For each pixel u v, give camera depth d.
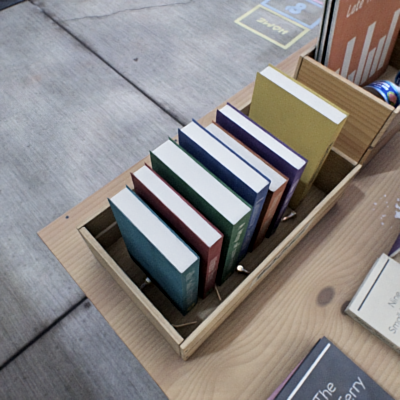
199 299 0.577
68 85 1.919
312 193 0.693
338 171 0.629
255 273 0.488
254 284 0.546
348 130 0.652
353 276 0.618
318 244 0.648
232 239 0.439
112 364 1.204
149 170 0.454
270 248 0.629
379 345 0.559
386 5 0.694
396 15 0.755
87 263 0.616
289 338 0.561
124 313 0.573
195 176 0.436
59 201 1.535
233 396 0.516
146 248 0.451
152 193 0.432
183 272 0.395
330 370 0.501
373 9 0.663
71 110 1.821
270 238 0.639
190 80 1.968
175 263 0.401
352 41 0.670
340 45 0.644
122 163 1.652
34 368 1.190
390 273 0.602
